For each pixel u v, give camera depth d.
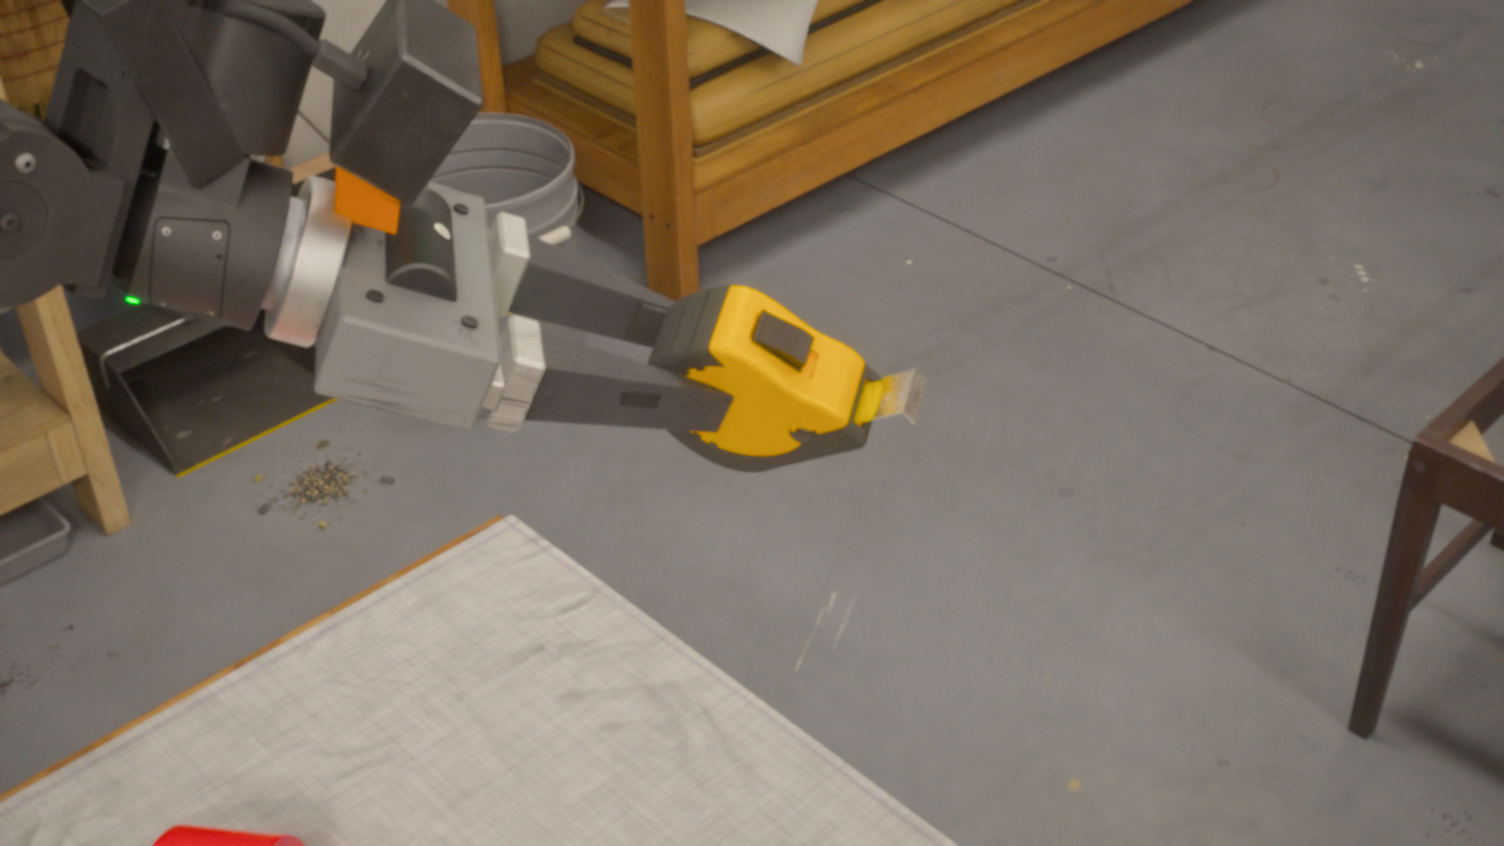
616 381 0.648
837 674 2.247
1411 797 2.064
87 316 2.884
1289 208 3.144
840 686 2.230
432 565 1.115
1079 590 2.361
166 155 0.604
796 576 2.396
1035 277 2.980
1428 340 2.808
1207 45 3.681
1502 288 2.924
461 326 0.620
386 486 2.570
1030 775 2.105
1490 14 3.780
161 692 2.245
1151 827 2.038
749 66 2.929
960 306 2.914
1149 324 2.861
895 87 3.082
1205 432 2.630
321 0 2.941
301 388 2.763
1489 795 2.063
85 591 2.401
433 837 0.941
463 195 0.702
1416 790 2.072
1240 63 3.611
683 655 1.046
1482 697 2.188
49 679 2.268
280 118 0.608
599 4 2.952
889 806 0.951
